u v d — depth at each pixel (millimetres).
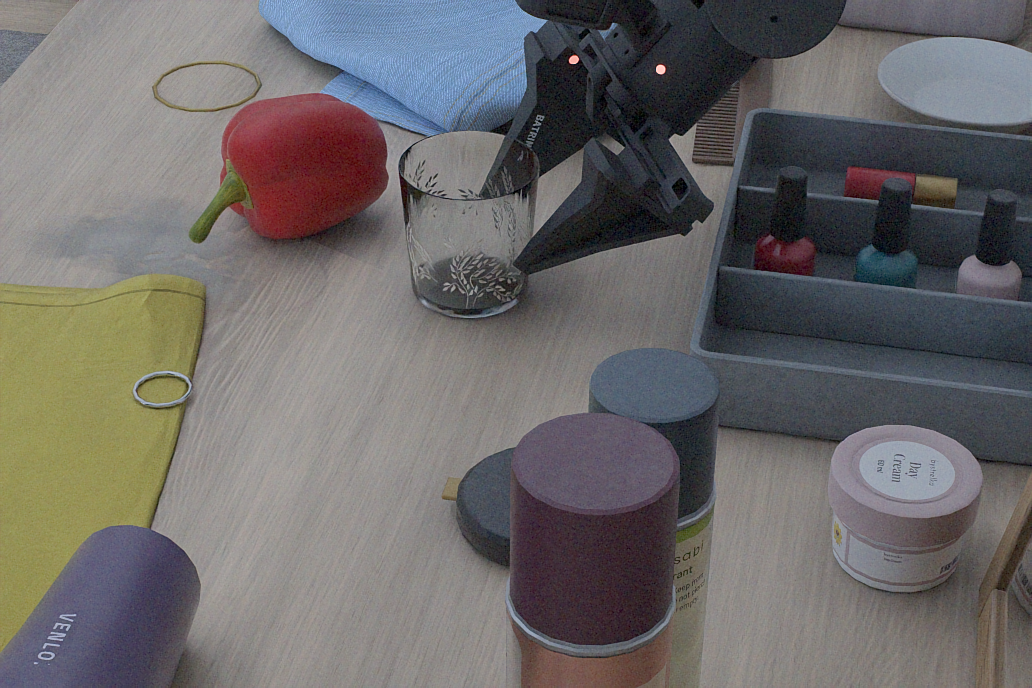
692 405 664
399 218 1078
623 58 956
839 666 801
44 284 1023
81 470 895
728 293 979
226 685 790
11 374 955
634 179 937
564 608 584
